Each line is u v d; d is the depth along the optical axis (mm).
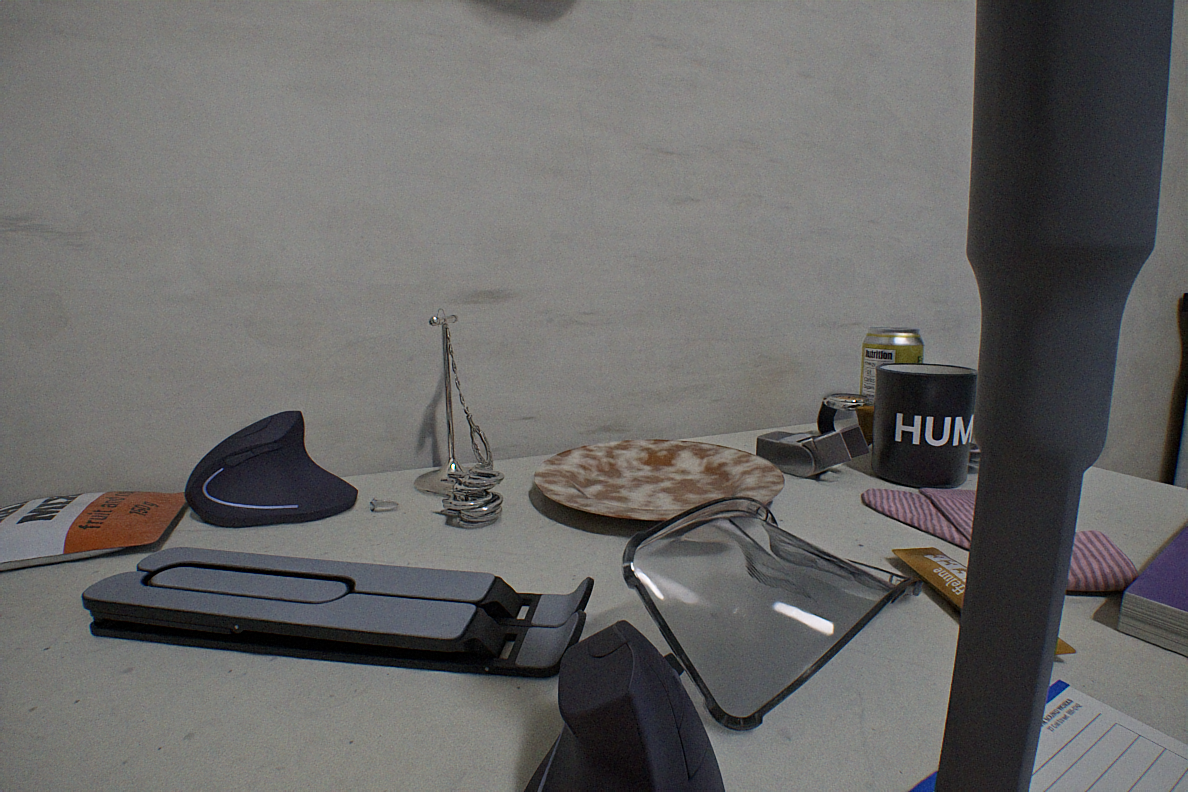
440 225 519
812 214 673
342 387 507
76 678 218
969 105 751
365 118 482
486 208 532
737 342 658
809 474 471
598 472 483
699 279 628
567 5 532
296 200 471
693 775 125
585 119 555
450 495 383
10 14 380
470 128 516
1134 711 191
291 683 220
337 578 277
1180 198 1003
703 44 590
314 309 489
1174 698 196
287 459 404
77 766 174
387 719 201
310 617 239
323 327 494
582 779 132
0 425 413
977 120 55
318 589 265
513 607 268
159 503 389
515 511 412
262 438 389
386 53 480
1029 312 52
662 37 572
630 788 120
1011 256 52
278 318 479
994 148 52
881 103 691
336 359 501
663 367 626
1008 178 51
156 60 419
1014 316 53
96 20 401
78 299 422
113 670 224
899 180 719
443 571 284
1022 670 56
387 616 242
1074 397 51
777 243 660
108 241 425
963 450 434
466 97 511
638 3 558
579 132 555
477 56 509
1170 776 155
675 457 508
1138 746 167
